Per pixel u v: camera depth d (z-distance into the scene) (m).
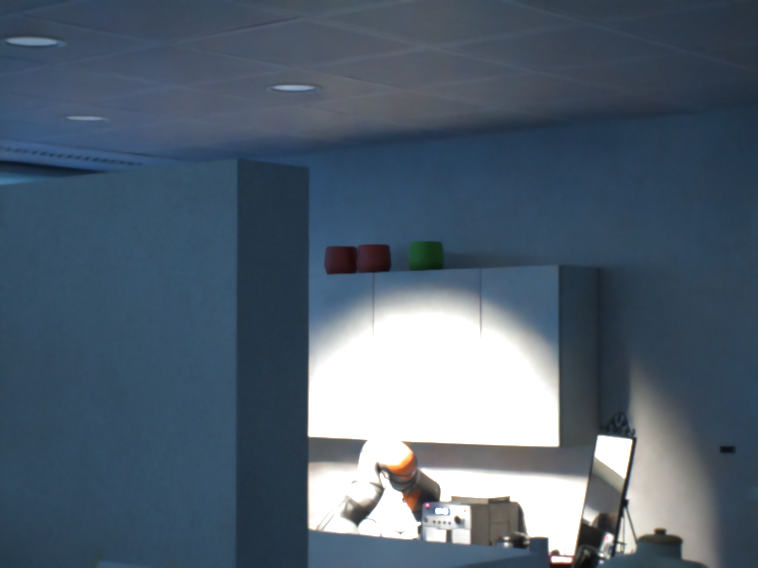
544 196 7.224
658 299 6.835
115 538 2.000
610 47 5.320
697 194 6.733
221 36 5.141
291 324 1.946
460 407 7.093
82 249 2.058
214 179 1.909
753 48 5.332
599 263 7.028
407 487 7.052
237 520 1.869
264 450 1.905
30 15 4.818
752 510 6.522
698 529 6.675
